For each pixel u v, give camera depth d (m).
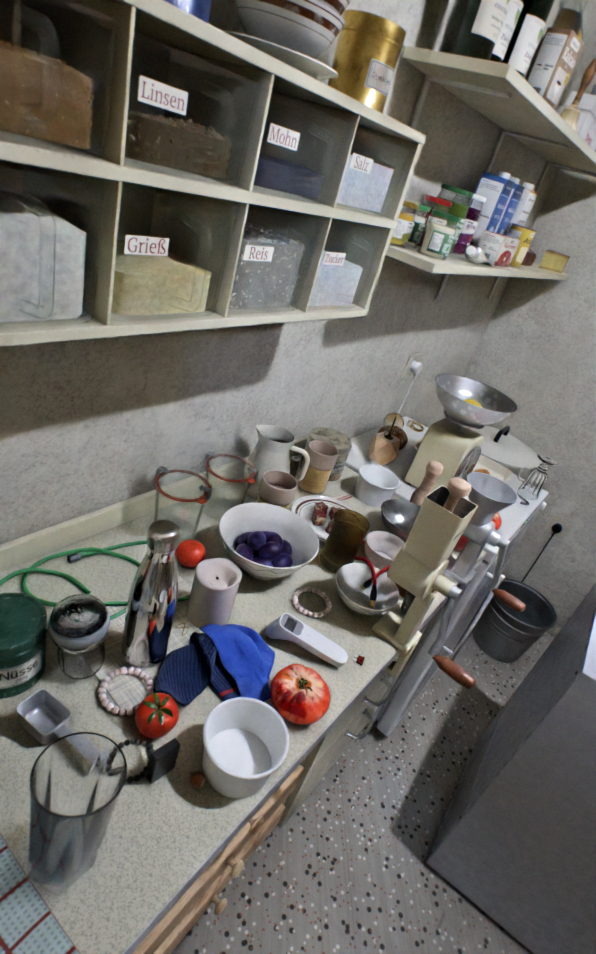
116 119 0.521
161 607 0.753
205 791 0.701
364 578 1.103
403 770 1.760
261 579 1.044
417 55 1.026
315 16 0.652
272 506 1.138
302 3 0.638
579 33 1.309
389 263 1.418
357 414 1.755
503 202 1.485
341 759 1.735
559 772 1.197
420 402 2.172
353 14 0.790
